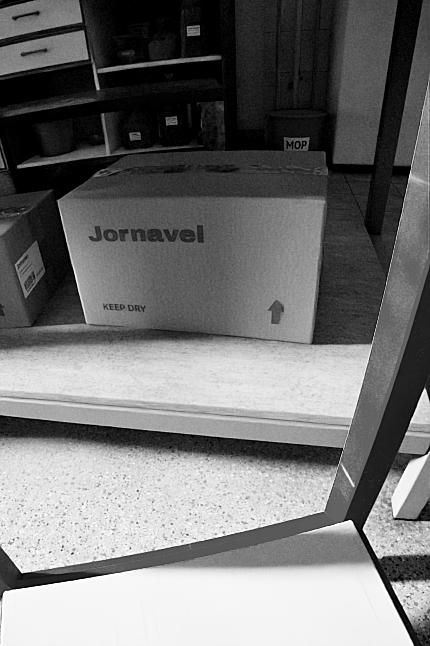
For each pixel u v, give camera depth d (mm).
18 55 1764
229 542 431
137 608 293
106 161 1699
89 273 595
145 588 303
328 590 285
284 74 2056
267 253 500
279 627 272
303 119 1700
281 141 1815
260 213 469
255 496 641
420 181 211
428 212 212
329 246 794
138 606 294
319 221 454
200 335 611
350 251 772
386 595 276
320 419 482
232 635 272
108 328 650
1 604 403
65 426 793
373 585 283
